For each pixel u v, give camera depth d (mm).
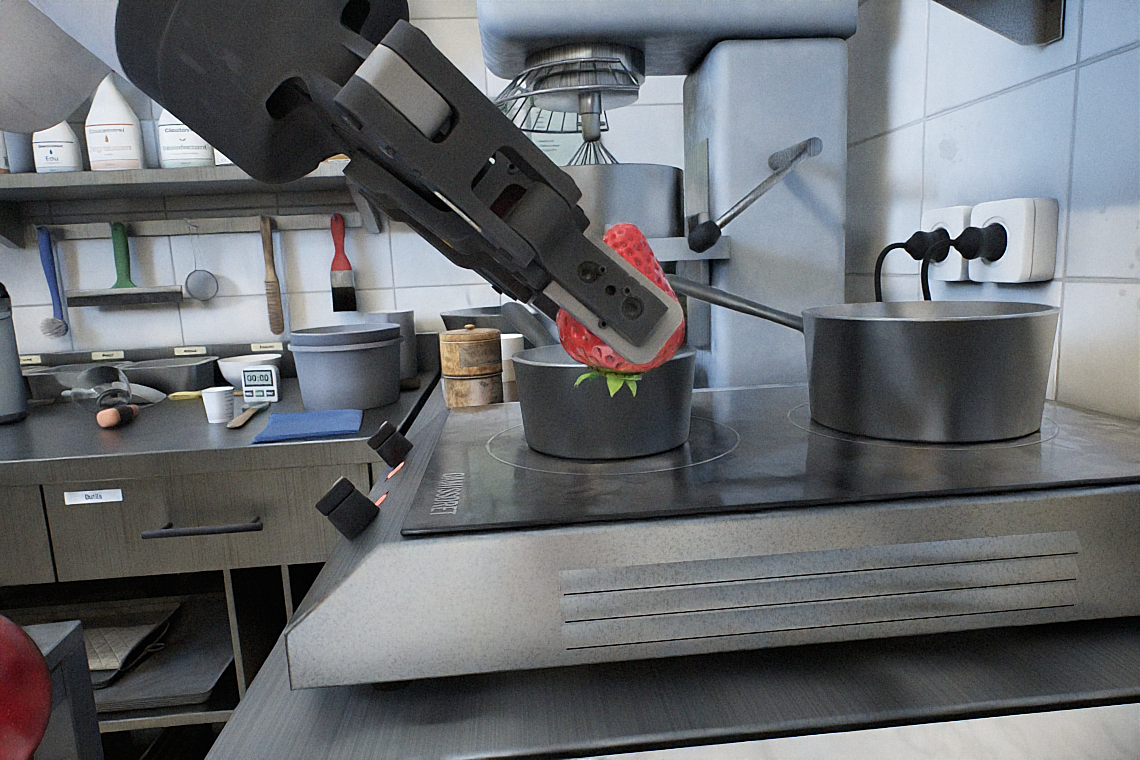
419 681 417
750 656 427
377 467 1082
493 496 434
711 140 961
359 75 160
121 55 198
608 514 395
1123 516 410
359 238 1669
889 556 399
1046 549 405
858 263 1107
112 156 1441
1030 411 508
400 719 383
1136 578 418
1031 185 733
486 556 383
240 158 207
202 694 1175
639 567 390
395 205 213
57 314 1605
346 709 394
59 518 1054
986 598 409
